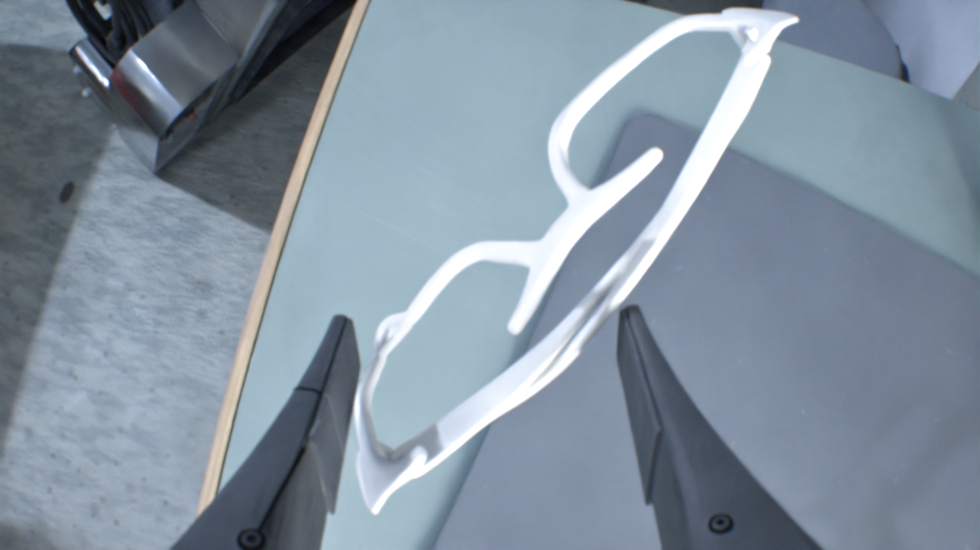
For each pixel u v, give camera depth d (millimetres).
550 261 136
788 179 363
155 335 1083
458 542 286
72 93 1237
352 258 332
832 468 309
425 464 148
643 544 291
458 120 363
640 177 136
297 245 332
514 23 390
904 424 319
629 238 343
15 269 1098
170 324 1092
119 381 1050
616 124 370
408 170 351
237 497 103
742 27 150
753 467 307
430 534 290
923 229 365
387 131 358
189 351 1080
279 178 1201
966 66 832
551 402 311
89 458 999
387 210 342
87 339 1068
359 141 354
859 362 329
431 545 289
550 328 323
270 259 328
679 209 150
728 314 333
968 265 360
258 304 320
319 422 122
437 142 358
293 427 120
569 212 140
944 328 340
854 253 351
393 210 342
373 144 354
